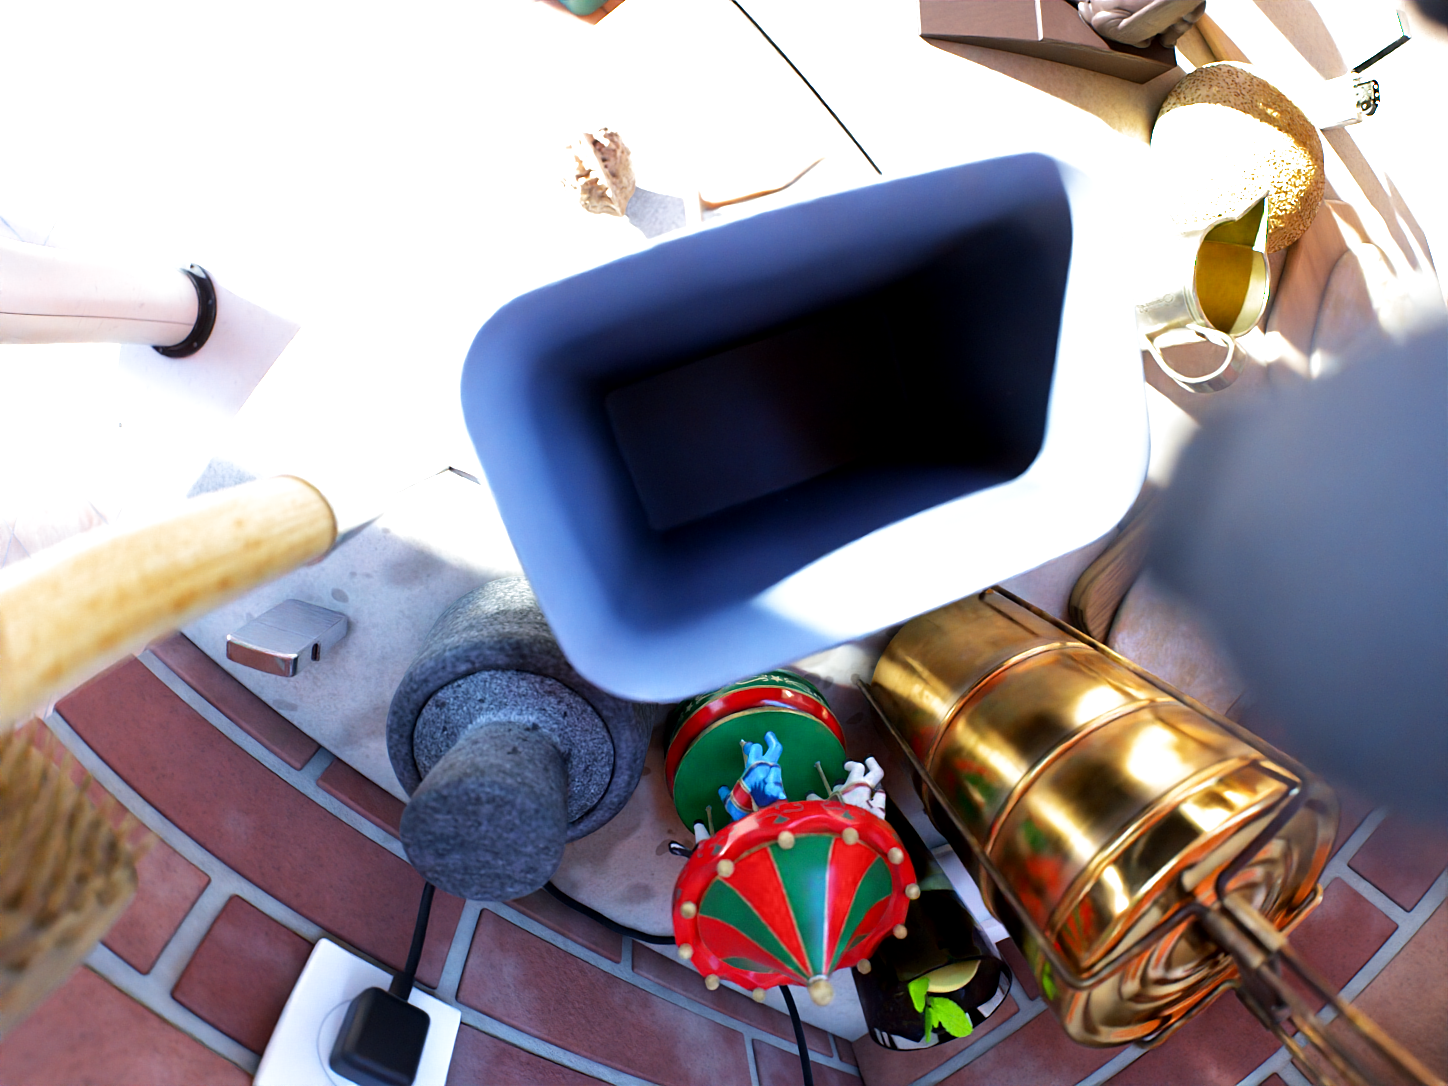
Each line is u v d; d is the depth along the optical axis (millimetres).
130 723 208
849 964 227
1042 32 237
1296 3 259
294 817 255
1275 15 261
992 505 199
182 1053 125
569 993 305
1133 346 163
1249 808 139
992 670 251
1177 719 188
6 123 672
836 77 248
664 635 184
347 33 813
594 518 192
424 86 877
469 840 183
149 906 159
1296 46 270
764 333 258
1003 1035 384
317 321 240
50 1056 98
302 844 248
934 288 234
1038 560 178
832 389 288
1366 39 225
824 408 290
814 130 254
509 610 246
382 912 256
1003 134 267
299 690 288
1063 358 182
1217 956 167
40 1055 97
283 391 246
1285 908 172
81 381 875
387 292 243
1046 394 196
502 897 192
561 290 135
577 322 146
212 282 667
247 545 112
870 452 300
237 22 741
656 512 291
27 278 345
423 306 248
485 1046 238
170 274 602
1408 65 305
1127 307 159
